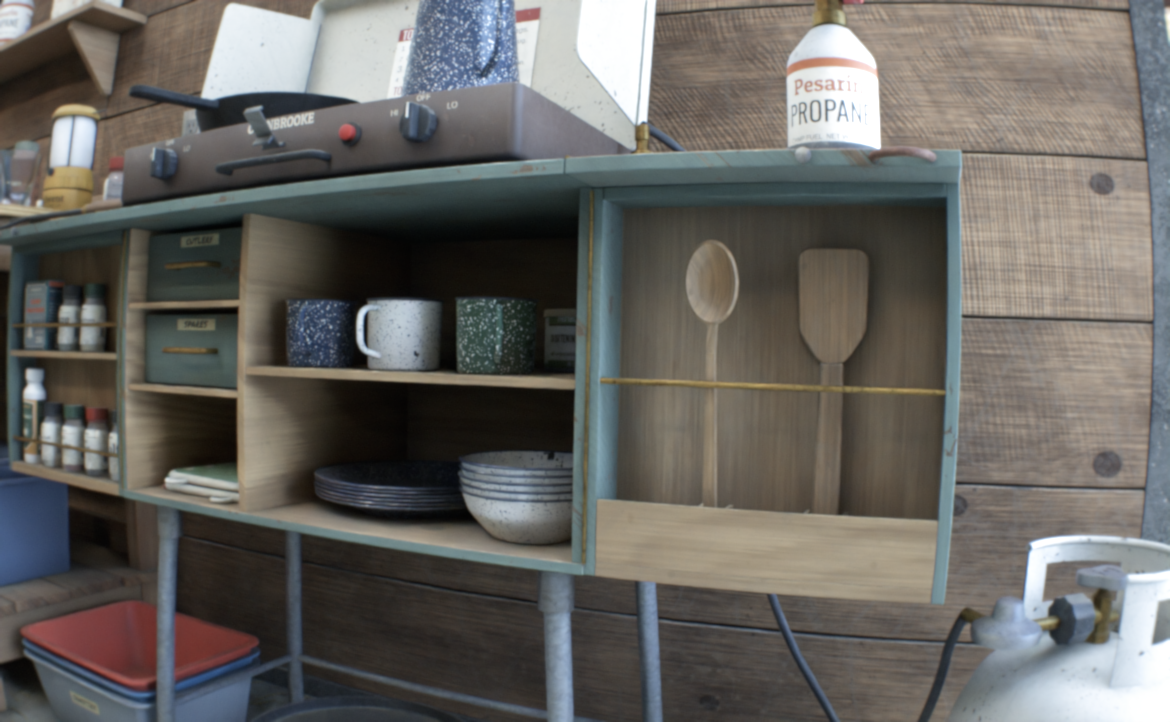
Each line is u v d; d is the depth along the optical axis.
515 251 1.268
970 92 1.116
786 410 0.828
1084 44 1.050
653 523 0.819
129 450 1.090
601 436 0.847
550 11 1.253
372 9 1.384
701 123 1.257
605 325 0.848
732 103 1.240
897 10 1.147
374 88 1.348
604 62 1.028
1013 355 1.104
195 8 1.643
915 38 1.140
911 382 0.785
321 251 1.129
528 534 0.907
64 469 1.186
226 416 1.276
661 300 0.871
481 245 1.288
